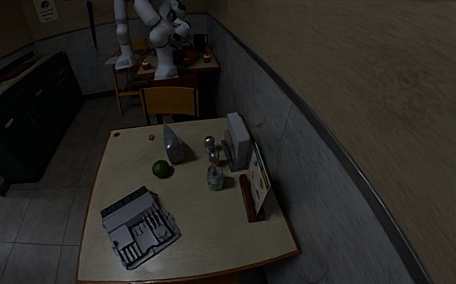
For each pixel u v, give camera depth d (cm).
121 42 130.5
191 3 188.4
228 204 59.6
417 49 15.3
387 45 19.5
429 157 15.8
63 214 109.0
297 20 39.5
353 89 27.9
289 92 48.8
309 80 40.2
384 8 17.9
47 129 143.3
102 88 231.9
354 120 28.7
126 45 134.5
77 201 120.2
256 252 47.7
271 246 49.2
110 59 164.7
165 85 118.9
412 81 17.0
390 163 21.9
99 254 41.3
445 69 12.5
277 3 46.4
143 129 84.7
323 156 38.8
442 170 14.0
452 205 12.5
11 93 95.2
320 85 36.7
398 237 19.0
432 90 14.6
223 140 81.9
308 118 41.8
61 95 169.7
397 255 19.1
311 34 35.9
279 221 55.5
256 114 80.0
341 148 31.9
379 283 21.3
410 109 18.0
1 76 100.8
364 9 21.2
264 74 65.5
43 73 135.5
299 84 44.6
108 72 219.0
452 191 12.6
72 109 193.6
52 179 130.4
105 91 236.3
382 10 18.3
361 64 25.0
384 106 22.2
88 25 167.5
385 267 20.9
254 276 96.5
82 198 123.2
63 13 145.2
